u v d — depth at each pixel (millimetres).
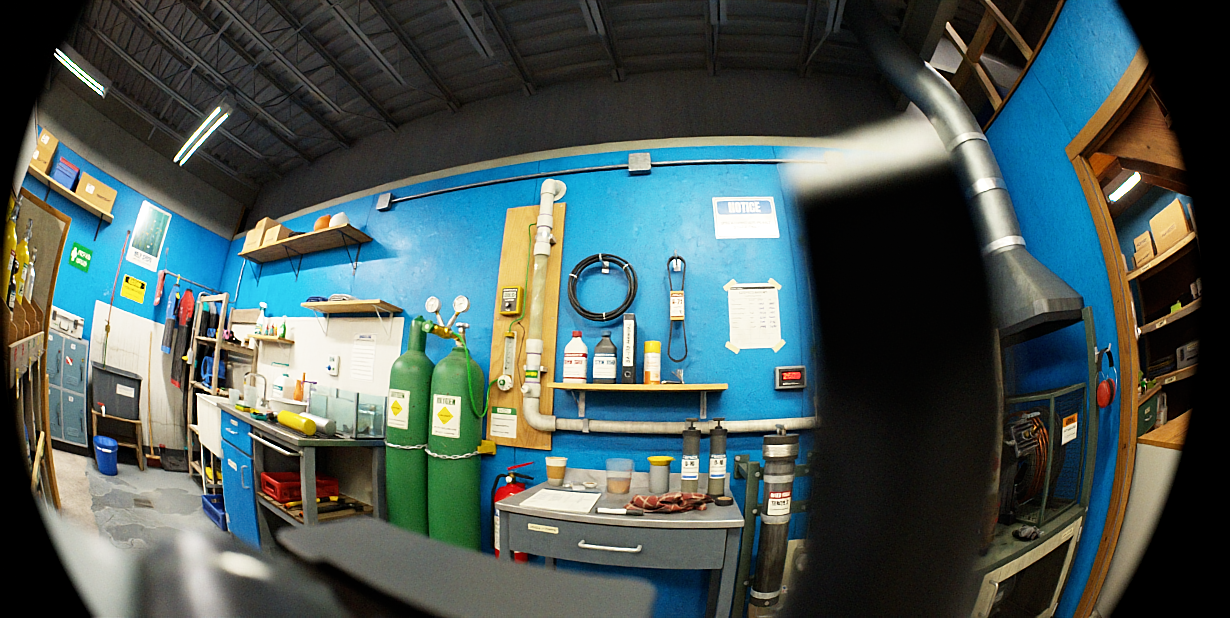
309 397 1682
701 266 1690
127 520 579
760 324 1566
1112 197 626
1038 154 796
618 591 165
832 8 1254
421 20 1730
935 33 1130
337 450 1861
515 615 132
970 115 1019
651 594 161
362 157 2704
